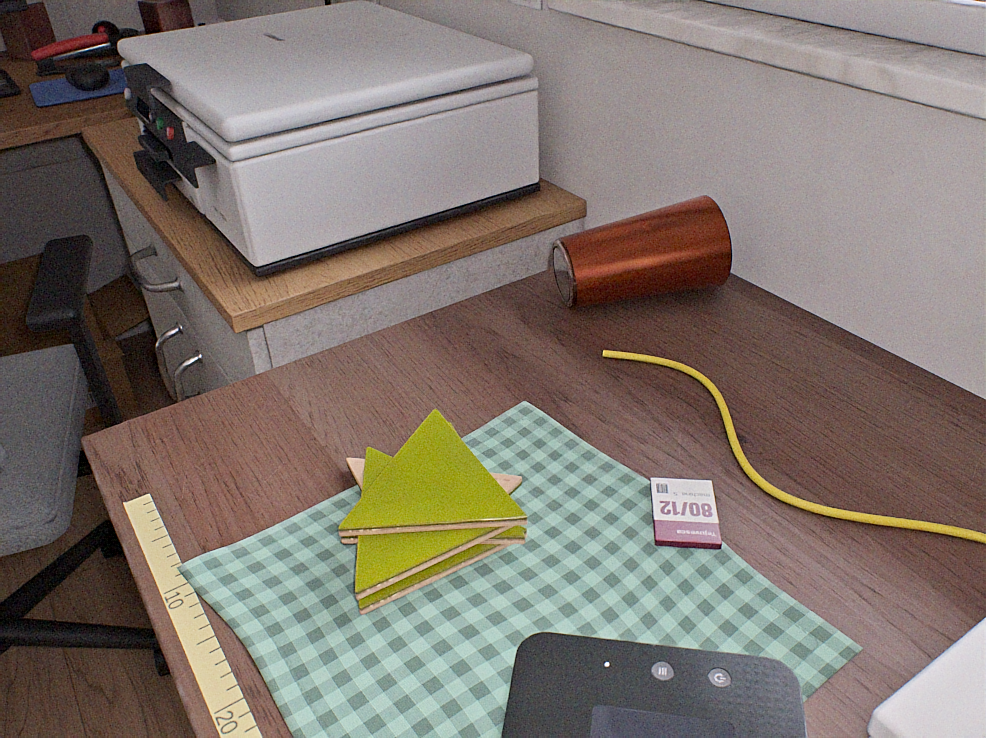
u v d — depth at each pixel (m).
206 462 0.619
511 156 0.954
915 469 0.581
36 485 1.028
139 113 1.023
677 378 0.682
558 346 0.729
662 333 0.740
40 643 1.278
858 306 0.718
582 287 0.743
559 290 0.793
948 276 0.638
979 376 0.645
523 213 0.965
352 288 0.861
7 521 0.982
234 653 0.477
